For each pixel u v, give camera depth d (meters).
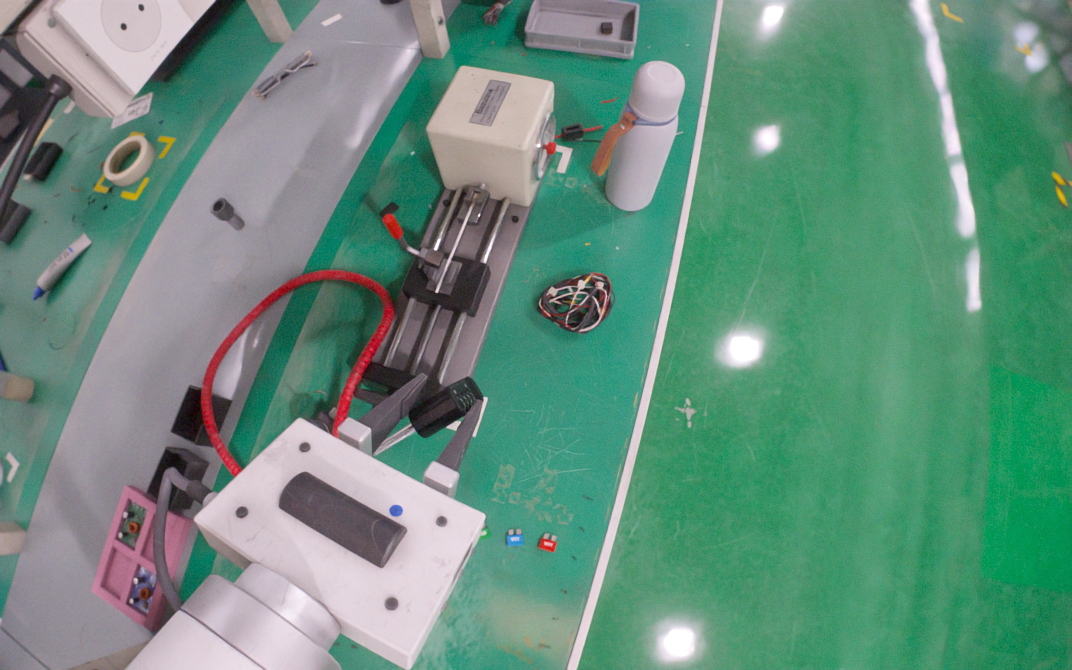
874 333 1.423
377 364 0.499
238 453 0.538
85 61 0.223
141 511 0.502
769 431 1.327
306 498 0.207
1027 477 1.248
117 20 0.227
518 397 0.562
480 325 0.568
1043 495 1.224
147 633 0.460
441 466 0.256
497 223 0.592
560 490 0.528
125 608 0.455
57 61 0.207
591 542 0.509
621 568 1.212
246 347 0.584
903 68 1.864
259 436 0.545
